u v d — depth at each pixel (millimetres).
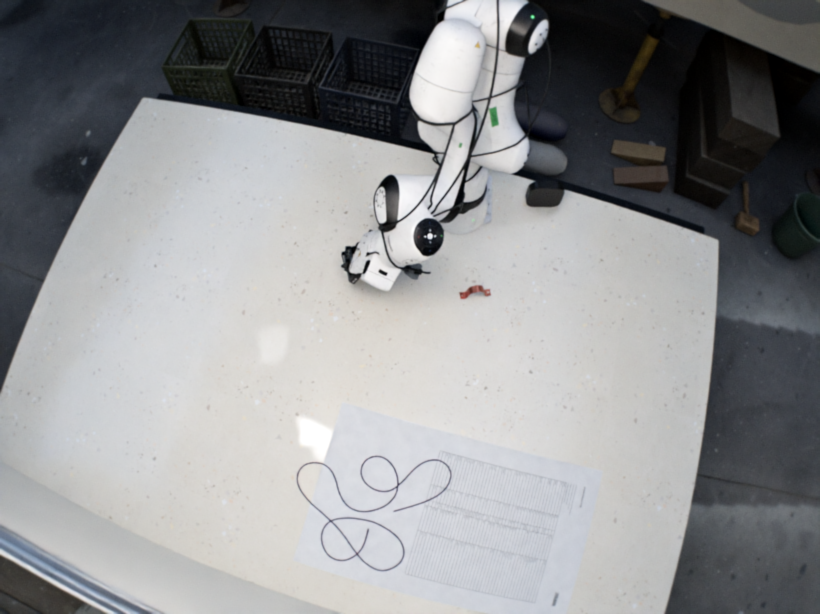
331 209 1504
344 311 1405
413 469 1271
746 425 2020
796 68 2457
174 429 1291
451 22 843
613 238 1492
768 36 1653
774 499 1907
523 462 1283
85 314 1387
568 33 2735
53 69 2645
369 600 1166
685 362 1372
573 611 1156
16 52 2714
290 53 2460
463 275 1444
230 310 1400
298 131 1594
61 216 2299
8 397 1296
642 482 1264
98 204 1506
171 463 1261
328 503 1243
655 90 2616
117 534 1099
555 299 1426
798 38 1601
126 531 1174
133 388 1322
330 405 1323
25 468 1231
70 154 2423
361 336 1383
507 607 1162
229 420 1304
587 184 2389
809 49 1626
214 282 1426
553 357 1373
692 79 2367
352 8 2759
